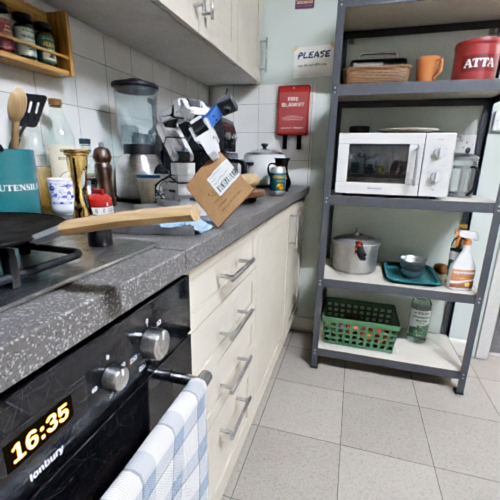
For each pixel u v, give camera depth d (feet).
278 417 4.786
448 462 4.120
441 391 5.401
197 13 3.677
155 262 1.562
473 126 5.498
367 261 5.664
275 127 6.352
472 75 4.497
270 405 5.017
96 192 2.652
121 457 1.412
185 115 2.479
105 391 1.273
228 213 2.285
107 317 1.230
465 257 4.969
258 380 4.128
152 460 1.253
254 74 5.770
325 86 5.962
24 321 0.983
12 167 2.340
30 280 1.250
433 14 4.895
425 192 4.785
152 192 3.308
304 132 6.116
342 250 5.741
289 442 4.366
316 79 5.975
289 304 6.086
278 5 5.854
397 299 6.531
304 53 5.922
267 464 4.044
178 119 2.915
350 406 5.030
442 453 4.246
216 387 2.743
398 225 6.194
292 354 6.349
